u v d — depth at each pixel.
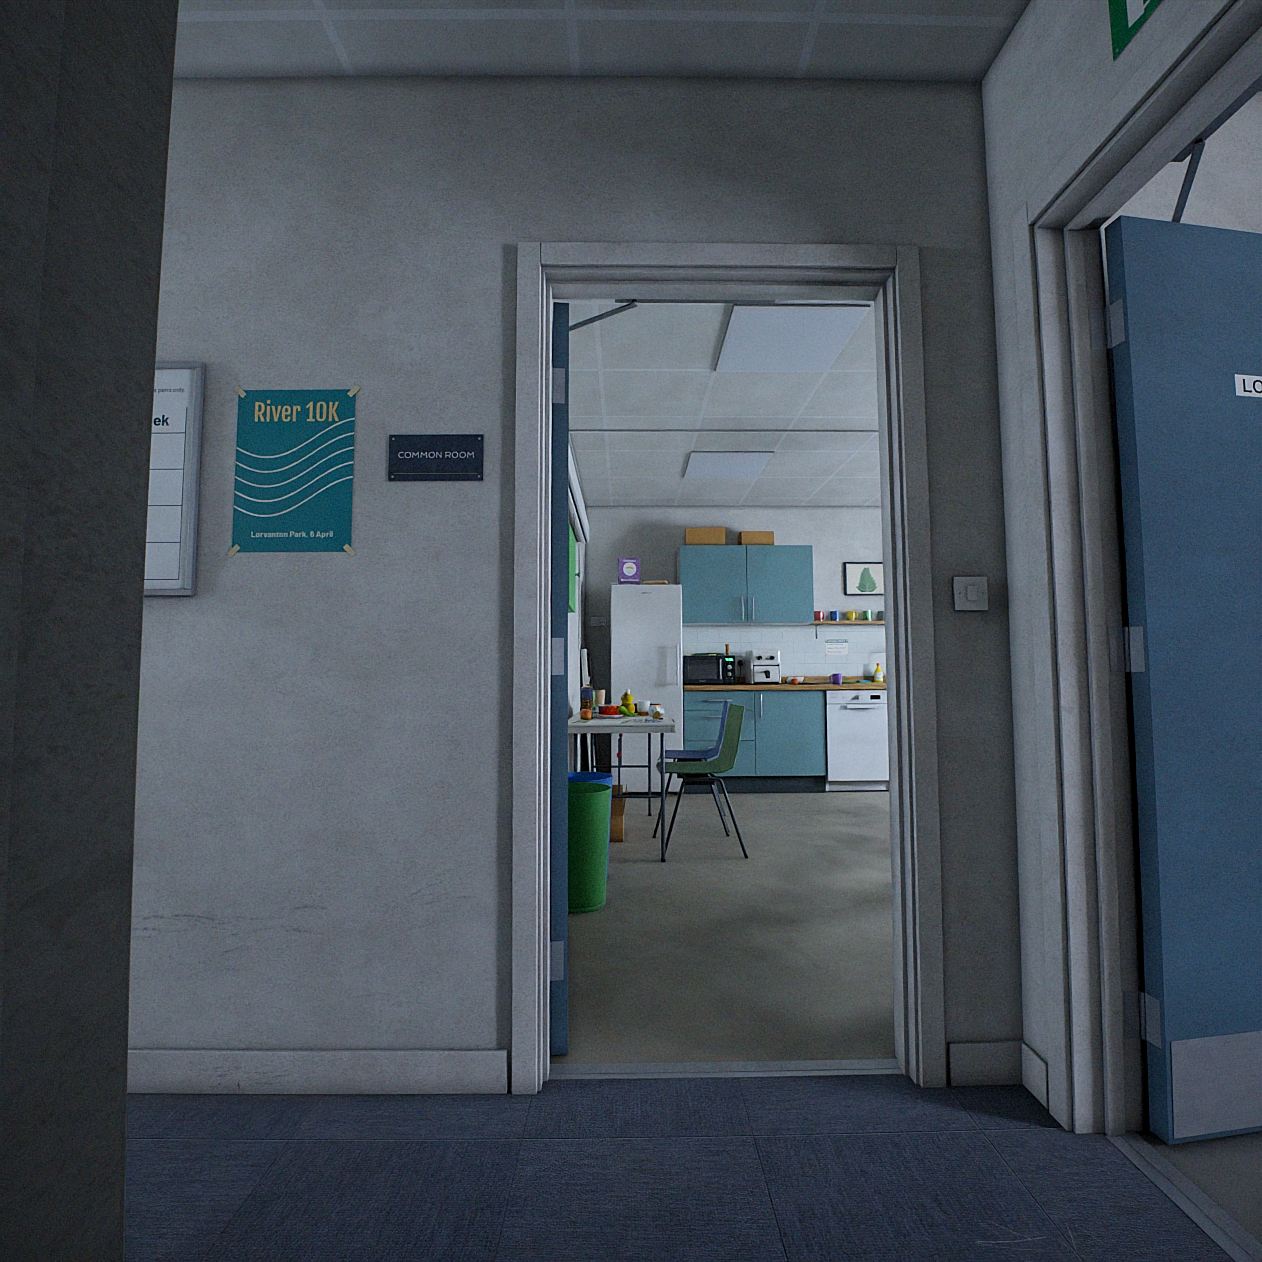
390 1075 1.487
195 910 1.516
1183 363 1.410
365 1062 1.488
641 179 1.646
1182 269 1.426
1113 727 1.392
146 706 1.545
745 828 4.087
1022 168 1.510
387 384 1.603
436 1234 1.105
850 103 1.668
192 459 1.571
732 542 5.967
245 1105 1.442
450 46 1.579
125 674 0.259
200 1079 1.480
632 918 2.579
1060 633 1.404
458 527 1.583
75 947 0.234
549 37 1.559
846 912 2.628
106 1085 0.247
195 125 1.640
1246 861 1.353
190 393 1.587
